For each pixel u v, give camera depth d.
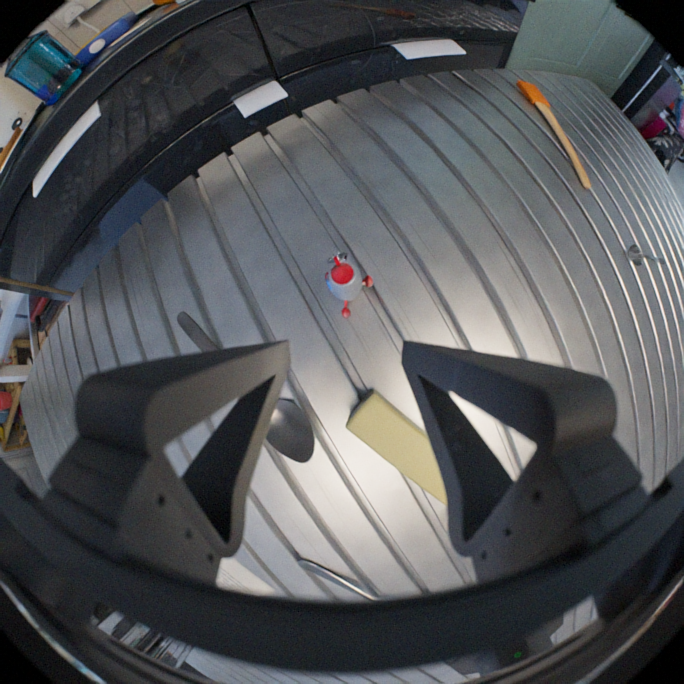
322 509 0.231
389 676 0.211
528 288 0.217
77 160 0.164
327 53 0.220
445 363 0.070
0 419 0.623
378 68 0.273
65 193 0.187
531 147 0.216
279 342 0.097
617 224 0.201
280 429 0.234
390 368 0.228
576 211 0.209
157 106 0.184
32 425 0.293
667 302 0.186
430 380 0.081
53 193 0.169
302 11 0.134
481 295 0.222
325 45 0.204
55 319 0.541
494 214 0.221
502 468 0.063
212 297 0.246
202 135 0.274
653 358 0.191
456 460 0.066
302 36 0.178
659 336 0.189
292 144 0.243
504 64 0.274
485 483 0.060
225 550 0.051
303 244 0.238
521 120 0.216
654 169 0.177
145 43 0.084
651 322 0.194
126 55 0.083
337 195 0.236
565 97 0.204
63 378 0.274
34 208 0.156
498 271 0.220
